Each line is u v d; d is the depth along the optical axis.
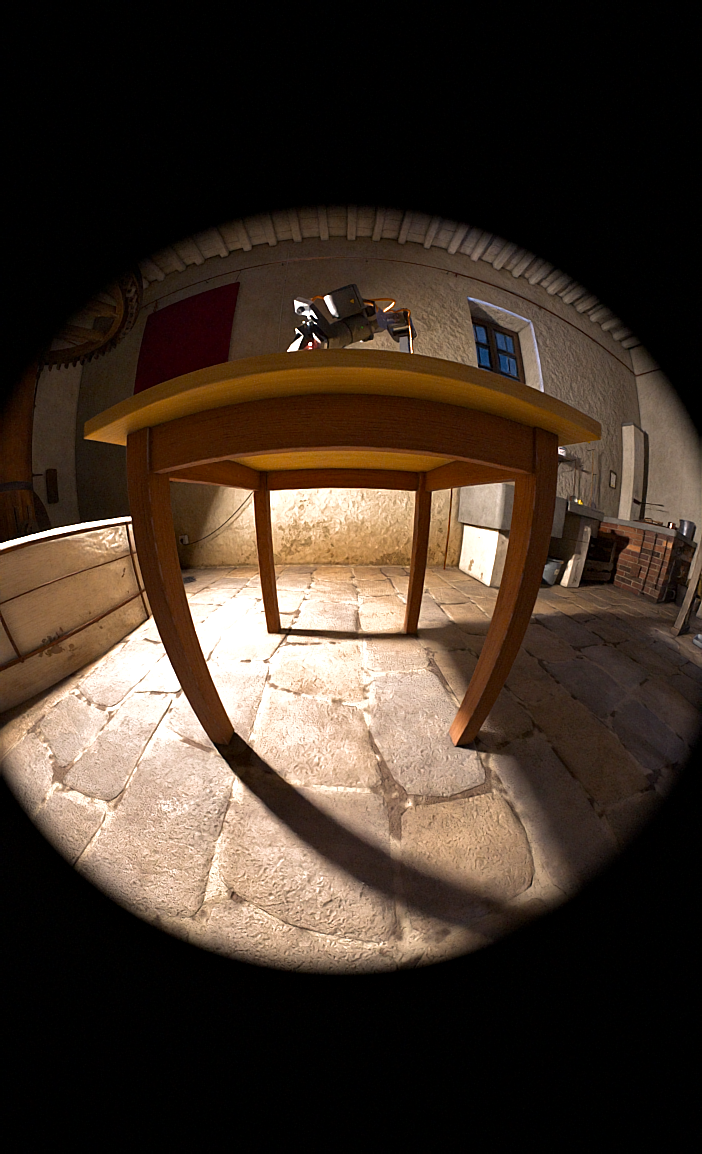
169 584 0.315
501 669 0.360
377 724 0.545
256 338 1.302
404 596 1.416
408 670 0.760
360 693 0.662
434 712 0.569
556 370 1.233
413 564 0.883
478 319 1.294
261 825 0.284
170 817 0.250
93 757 0.296
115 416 0.163
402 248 0.763
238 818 0.289
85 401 1.269
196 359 1.289
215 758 0.414
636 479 1.398
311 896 0.166
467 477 0.471
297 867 0.215
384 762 0.439
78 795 0.191
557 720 0.447
